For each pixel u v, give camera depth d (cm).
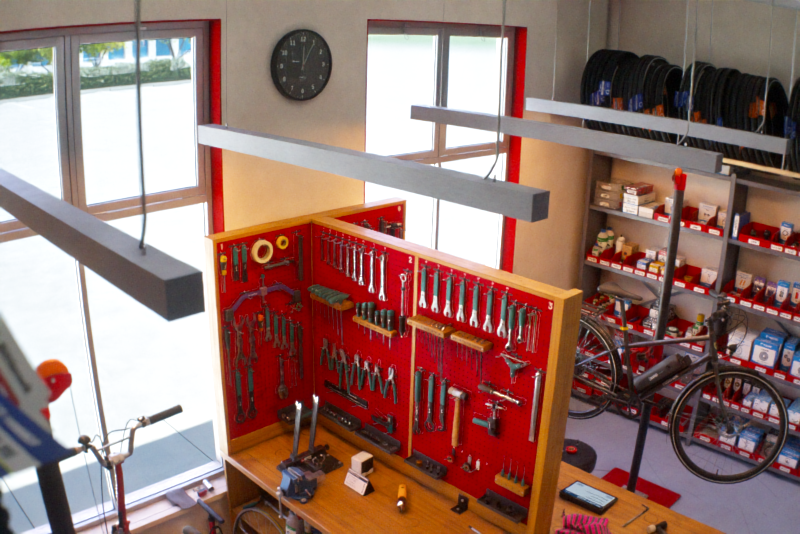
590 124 527.6
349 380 395.3
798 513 467.9
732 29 502.4
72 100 305.9
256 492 417.2
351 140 416.8
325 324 400.0
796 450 505.9
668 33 541.3
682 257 567.8
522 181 542.2
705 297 532.1
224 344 368.6
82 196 321.4
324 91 394.3
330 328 397.6
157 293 132.9
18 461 59.6
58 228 169.6
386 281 357.7
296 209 401.3
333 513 343.8
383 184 245.8
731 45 506.3
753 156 444.4
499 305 310.3
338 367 394.8
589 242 608.4
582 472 380.9
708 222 521.4
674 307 580.6
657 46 550.9
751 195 522.2
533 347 299.6
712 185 544.2
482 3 465.2
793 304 503.6
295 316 398.0
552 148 560.1
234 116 358.5
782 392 531.5
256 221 384.3
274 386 399.1
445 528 335.3
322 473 363.6
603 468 536.5
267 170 381.2
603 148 335.6
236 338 373.1
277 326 388.7
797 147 414.5
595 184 593.5
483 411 329.4
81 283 330.9
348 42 397.0
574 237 614.3
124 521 257.0
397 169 239.7
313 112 392.8
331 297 373.0
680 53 538.2
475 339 320.1
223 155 359.8
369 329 374.8
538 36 515.3
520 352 307.2
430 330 331.4
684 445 565.2
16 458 59.5
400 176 239.4
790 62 476.1
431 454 360.6
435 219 499.9
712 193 545.7
